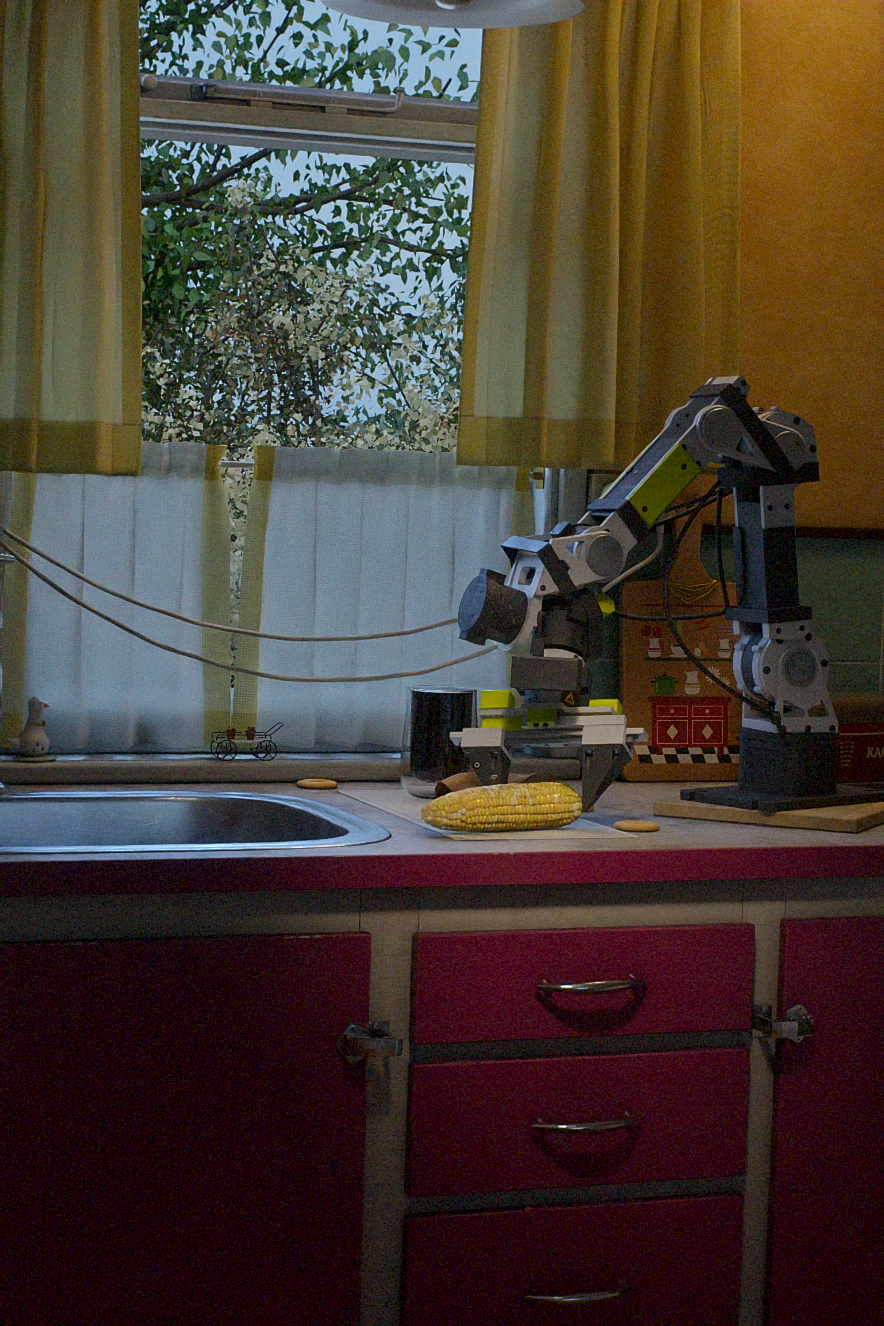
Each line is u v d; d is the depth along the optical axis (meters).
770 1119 2.518
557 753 3.008
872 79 3.102
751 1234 2.520
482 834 2.490
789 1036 2.468
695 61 2.899
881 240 3.122
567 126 2.893
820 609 3.122
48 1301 2.265
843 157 3.096
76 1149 2.264
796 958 2.496
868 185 3.110
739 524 2.720
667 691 3.017
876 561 3.143
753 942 2.478
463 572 3.012
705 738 3.032
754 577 2.702
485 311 2.863
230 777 2.862
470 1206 2.416
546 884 2.418
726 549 3.073
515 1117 2.406
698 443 2.634
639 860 2.425
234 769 2.863
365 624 2.983
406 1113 2.386
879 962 2.528
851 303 3.114
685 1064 2.463
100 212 2.677
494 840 2.459
